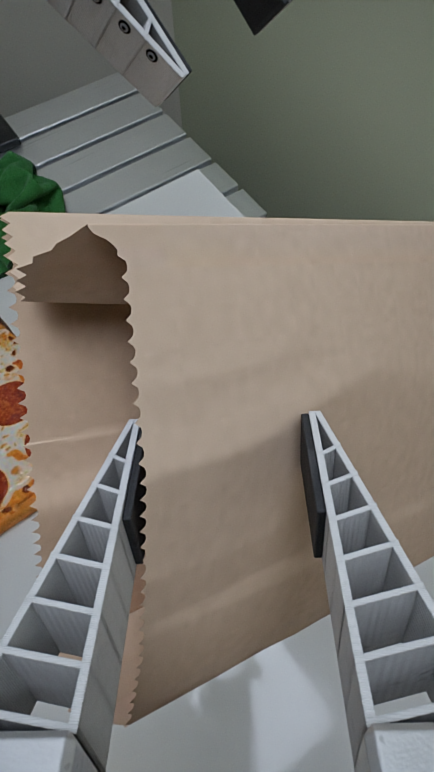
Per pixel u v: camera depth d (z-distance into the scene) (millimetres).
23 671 96
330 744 389
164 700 155
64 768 76
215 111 854
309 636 422
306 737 391
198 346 123
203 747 388
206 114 882
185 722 395
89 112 738
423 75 506
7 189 616
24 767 76
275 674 410
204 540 136
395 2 489
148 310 116
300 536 163
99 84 761
